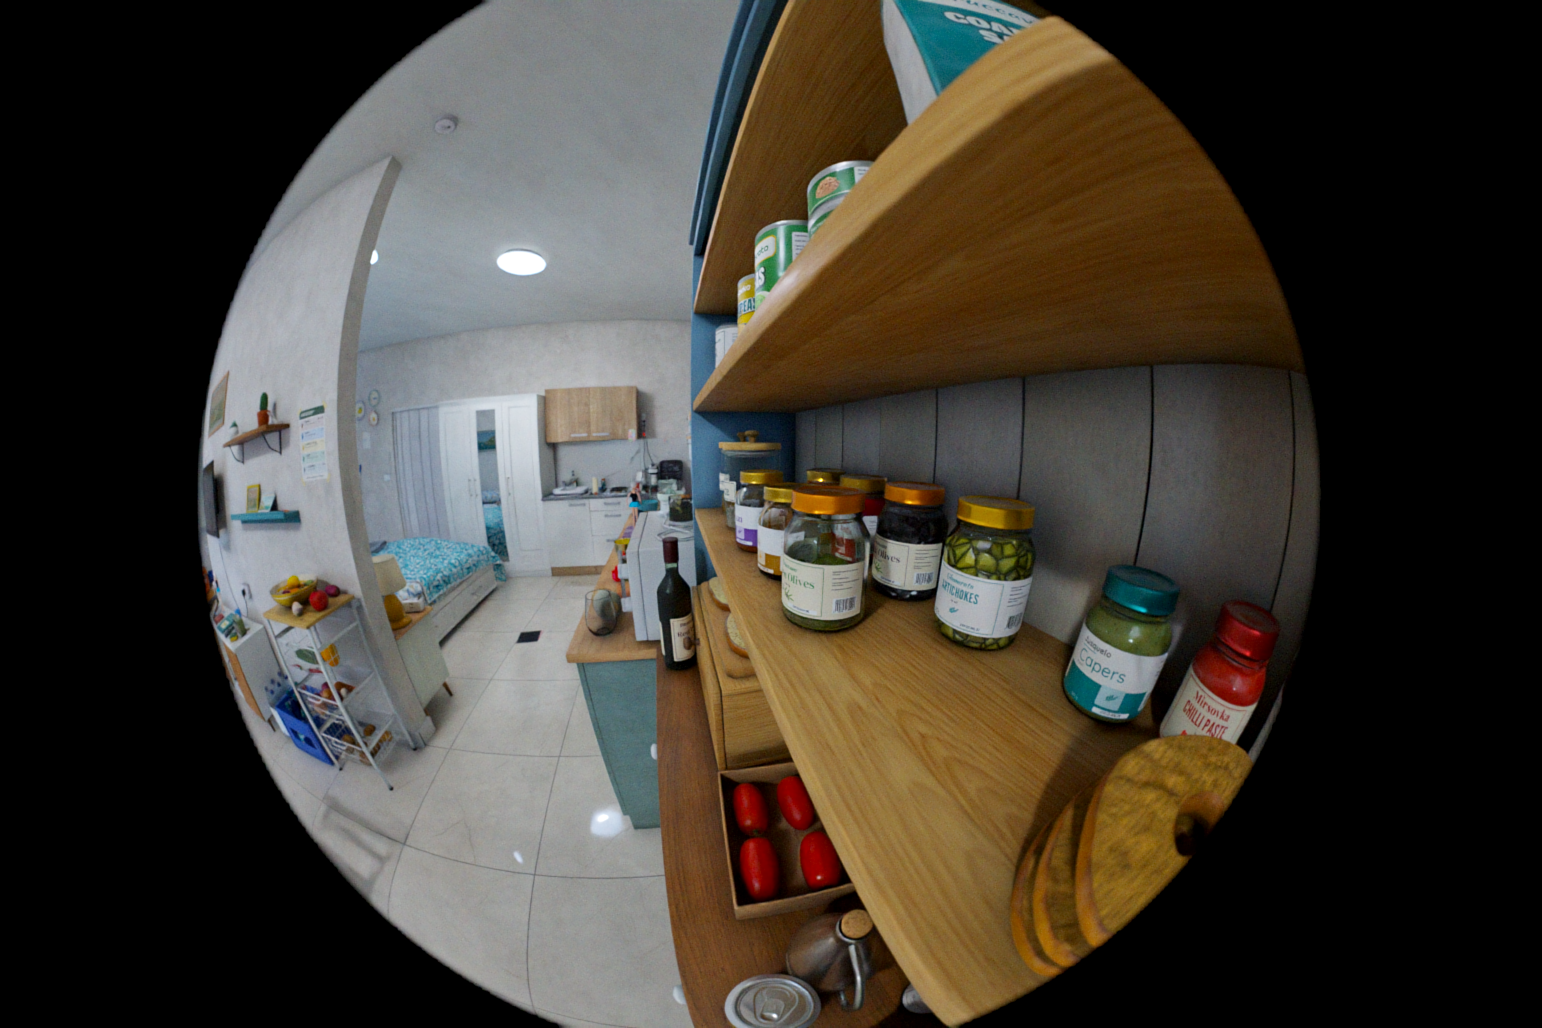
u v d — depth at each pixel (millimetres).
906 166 59
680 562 843
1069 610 208
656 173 1343
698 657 688
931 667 207
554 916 514
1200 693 69
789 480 802
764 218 354
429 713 1230
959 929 51
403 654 1090
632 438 3533
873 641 245
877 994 112
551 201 1405
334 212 521
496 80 511
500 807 875
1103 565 183
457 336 3057
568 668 1881
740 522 458
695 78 773
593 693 821
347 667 840
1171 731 79
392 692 954
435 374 3049
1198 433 111
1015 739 133
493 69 449
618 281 2597
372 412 2815
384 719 943
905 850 90
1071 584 209
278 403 615
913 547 294
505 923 411
